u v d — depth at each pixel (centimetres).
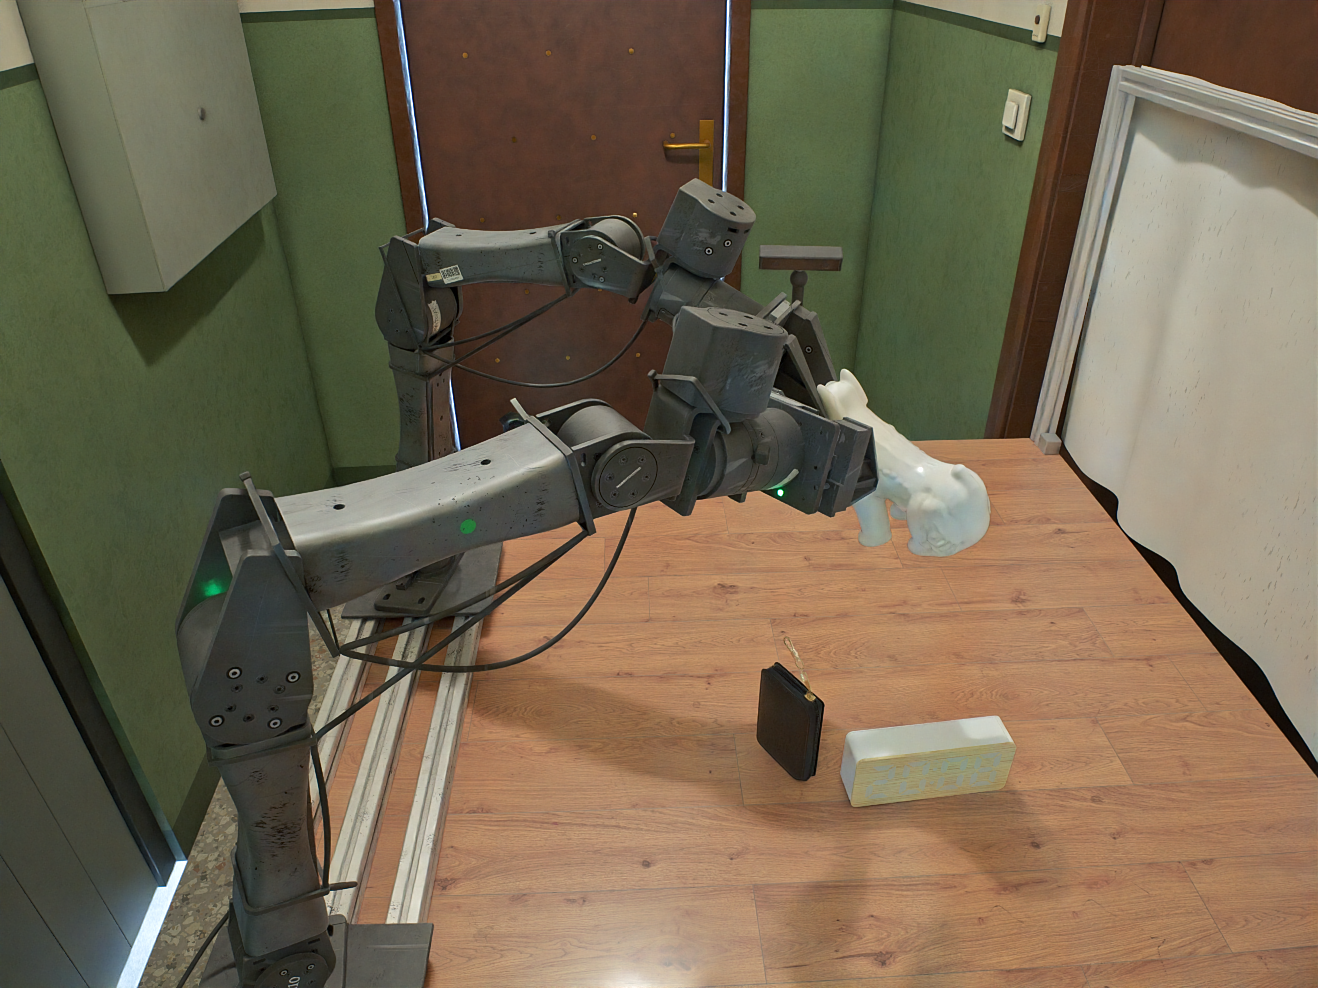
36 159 140.1
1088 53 142.3
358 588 50.9
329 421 285.0
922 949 79.3
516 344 279.5
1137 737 99.8
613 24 233.8
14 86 134.5
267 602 47.4
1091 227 135.6
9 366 132.2
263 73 230.4
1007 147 171.6
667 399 61.4
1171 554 126.9
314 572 49.0
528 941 80.5
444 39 232.7
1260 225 103.2
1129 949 78.7
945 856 87.4
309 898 59.3
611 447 55.9
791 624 117.1
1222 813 90.8
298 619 48.9
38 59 139.4
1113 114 126.9
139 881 166.6
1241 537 110.5
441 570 119.0
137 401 170.3
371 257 258.4
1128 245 132.6
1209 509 114.9
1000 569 126.5
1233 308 109.5
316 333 269.3
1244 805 91.5
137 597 167.0
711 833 90.2
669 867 86.9
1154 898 82.9
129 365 167.8
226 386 212.2
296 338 263.3
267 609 47.6
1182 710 103.1
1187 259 117.6
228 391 213.3
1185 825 89.7
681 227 81.3
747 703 105.3
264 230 240.4
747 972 77.8
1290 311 99.9
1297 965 76.7
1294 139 91.2
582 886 85.2
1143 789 93.7
